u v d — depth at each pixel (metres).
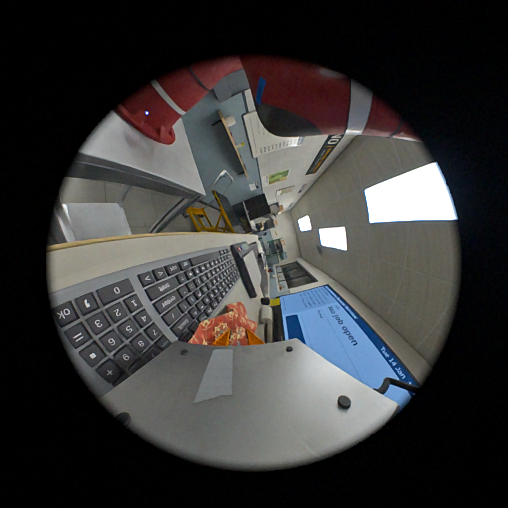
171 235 0.132
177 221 0.986
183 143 0.173
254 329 0.266
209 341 0.126
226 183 1.278
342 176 1.045
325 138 0.585
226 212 1.070
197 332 0.096
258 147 0.722
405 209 0.365
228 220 1.063
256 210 2.185
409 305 0.420
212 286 0.178
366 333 0.139
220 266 0.228
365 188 0.762
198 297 0.136
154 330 0.062
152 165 0.096
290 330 0.265
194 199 0.286
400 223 0.471
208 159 0.712
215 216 2.017
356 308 1.301
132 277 0.061
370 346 0.109
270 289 3.357
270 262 6.145
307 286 2.718
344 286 1.968
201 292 0.151
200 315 0.128
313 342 0.197
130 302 0.051
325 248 2.609
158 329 0.066
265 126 0.103
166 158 0.124
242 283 0.385
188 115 0.232
